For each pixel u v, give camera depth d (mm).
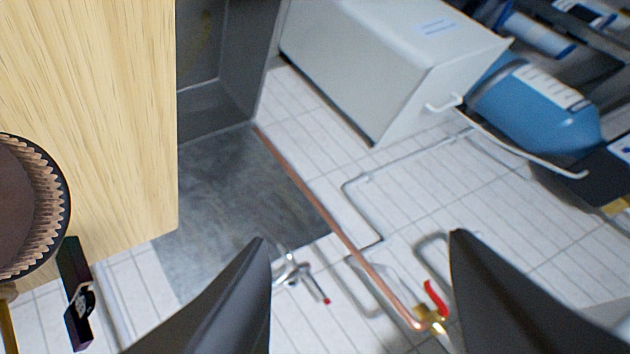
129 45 142
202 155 1152
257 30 1014
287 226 1016
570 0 1187
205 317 59
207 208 1040
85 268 223
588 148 1023
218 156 1152
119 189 219
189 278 919
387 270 821
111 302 764
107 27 132
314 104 1313
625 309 589
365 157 1177
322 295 861
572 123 1013
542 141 1069
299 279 933
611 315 597
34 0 114
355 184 1081
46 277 266
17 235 113
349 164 1158
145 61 152
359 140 1220
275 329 860
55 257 248
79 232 237
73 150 174
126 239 277
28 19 117
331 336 855
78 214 220
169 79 166
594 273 973
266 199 1065
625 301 620
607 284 956
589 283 956
